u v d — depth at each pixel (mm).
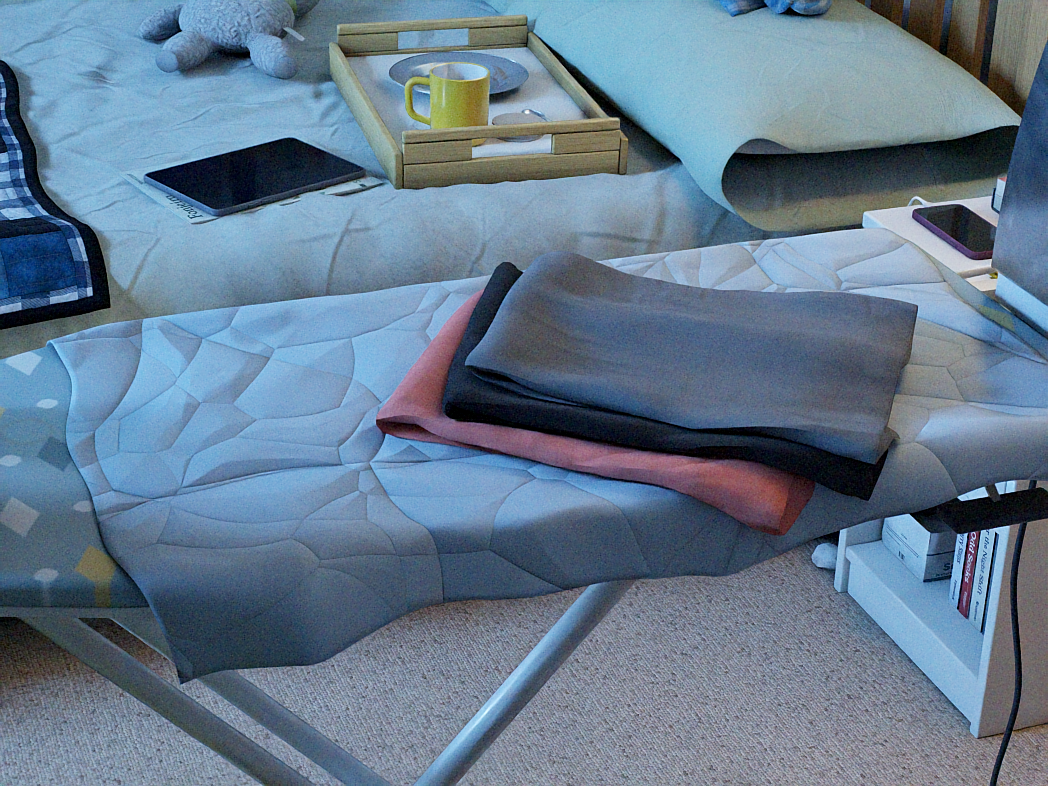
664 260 1690
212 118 2945
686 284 1659
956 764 2547
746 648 2766
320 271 2555
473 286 1637
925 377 1517
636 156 2845
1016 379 1517
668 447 1362
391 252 2589
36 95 3022
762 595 2887
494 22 3148
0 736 2550
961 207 2649
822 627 2817
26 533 1287
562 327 1509
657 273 1672
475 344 1482
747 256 1707
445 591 1290
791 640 2787
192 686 2656
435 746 2554
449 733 2579
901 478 1388
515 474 1369
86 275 2461
